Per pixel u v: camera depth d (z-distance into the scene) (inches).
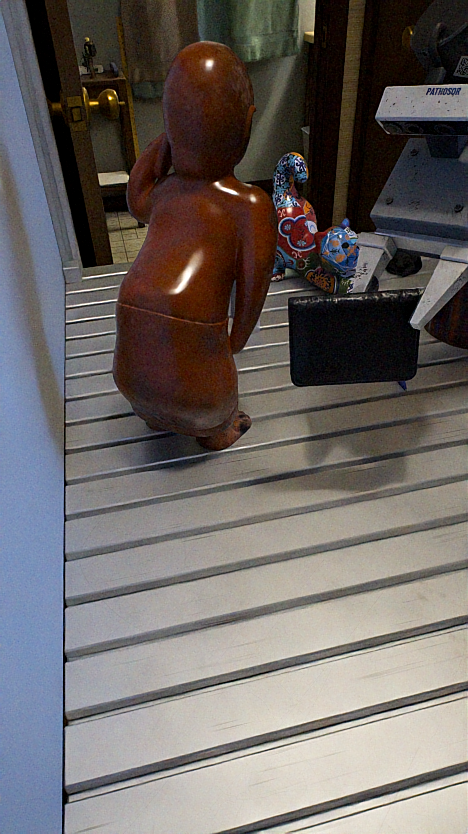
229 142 19.06
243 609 18.29
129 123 107.59
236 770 14.71
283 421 25.48
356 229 82.72
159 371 20.33
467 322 28.72
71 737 15.46
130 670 16.85
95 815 14.04
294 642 17.36
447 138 16.66
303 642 17.35
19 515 14.91
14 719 11.65
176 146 19.31
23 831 11.03
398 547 19.96
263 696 16.14
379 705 15.88
